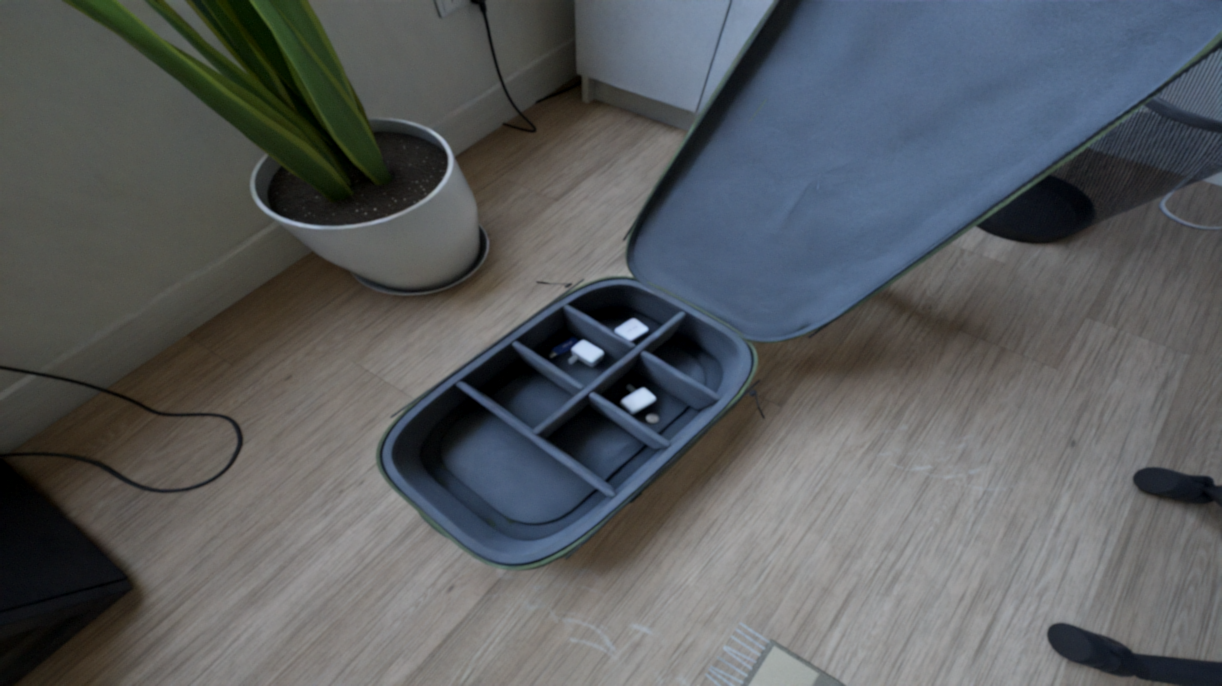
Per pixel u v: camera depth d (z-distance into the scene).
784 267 0.477
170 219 0.593
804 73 0.384
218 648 0.523
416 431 0.544
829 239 0.437
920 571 0.540
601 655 0.510
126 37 0.301
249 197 0.652
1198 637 0.503
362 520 0.584
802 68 0.383
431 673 0.507
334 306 0.740
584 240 0.789
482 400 0.507
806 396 0.646
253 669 0.513
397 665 0.511
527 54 0.866
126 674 0.514
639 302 0.623
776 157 0.431
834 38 0.359
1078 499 0.572
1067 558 0.542
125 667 0.517
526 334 0.564
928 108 0.351
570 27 0.902
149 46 0.299
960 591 0.529
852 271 0.439
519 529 0.548
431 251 0.599
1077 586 0.528
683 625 0.521
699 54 0.713
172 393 0.675
